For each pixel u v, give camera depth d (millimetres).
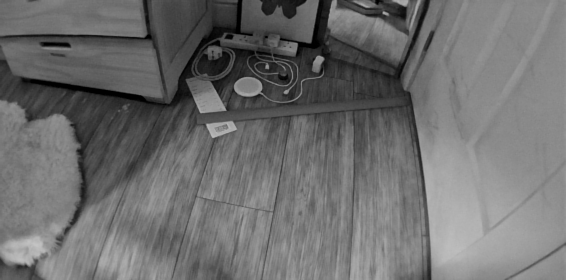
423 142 877
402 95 1068
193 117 897
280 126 911
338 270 652
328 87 1045
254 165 815
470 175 582
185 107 919
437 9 828
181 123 878
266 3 1084
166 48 804
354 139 910
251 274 628
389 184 819
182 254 635
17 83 909
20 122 716
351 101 999
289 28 1142
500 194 461
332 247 689
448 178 681
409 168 861
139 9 605
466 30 670
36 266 515
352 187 802
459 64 704
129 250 615
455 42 737
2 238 491
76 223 625
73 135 774
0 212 529
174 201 718
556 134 330
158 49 761
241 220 711
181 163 791
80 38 707
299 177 807
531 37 400
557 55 331
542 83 374
